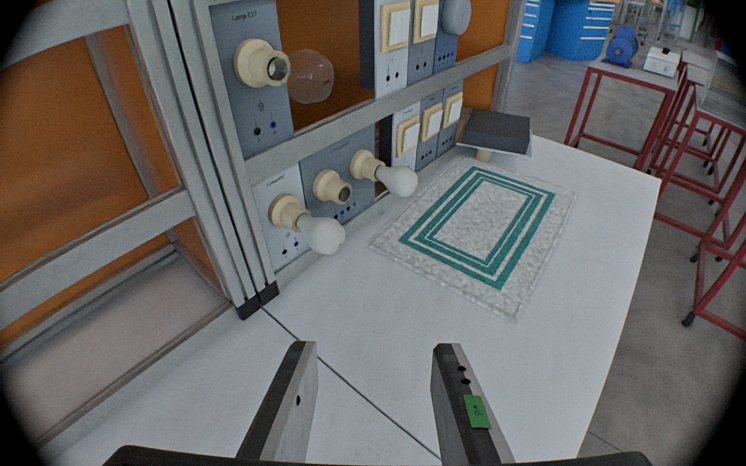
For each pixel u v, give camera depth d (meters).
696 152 2.430
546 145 1.121
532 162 1.036
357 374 0.542
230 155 0.463
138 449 0.053
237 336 0.594
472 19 1.094
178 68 0.360
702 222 1.979
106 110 0.531
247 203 0.514
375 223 0.824
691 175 2.410
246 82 0.437
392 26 0.595
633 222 0.818
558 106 3.371
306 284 0.683
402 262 0.720
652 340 1.378
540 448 0.450
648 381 1.240
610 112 3.299
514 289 0.662
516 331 0.596
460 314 0.626
